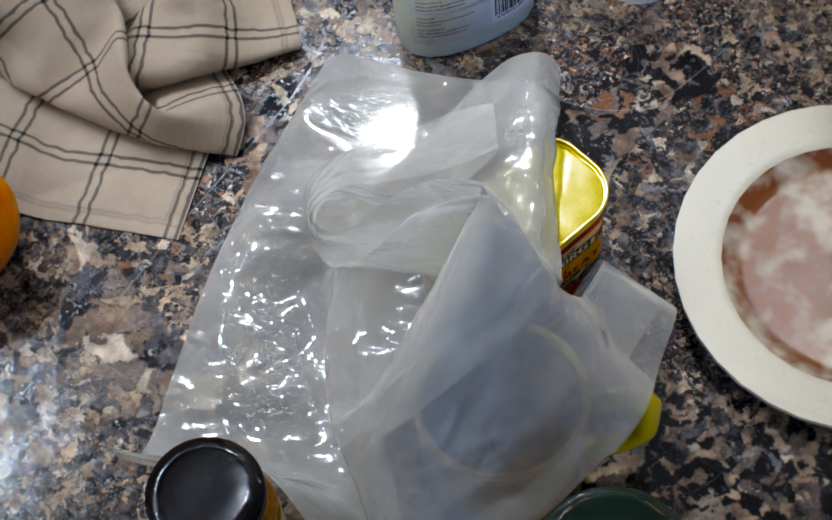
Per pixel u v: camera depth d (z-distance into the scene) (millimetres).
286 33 953
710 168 878
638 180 897
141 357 863
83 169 925
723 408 825
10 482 832
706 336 828
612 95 926
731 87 924
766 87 922
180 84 941
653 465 813
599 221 806
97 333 872
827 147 884
